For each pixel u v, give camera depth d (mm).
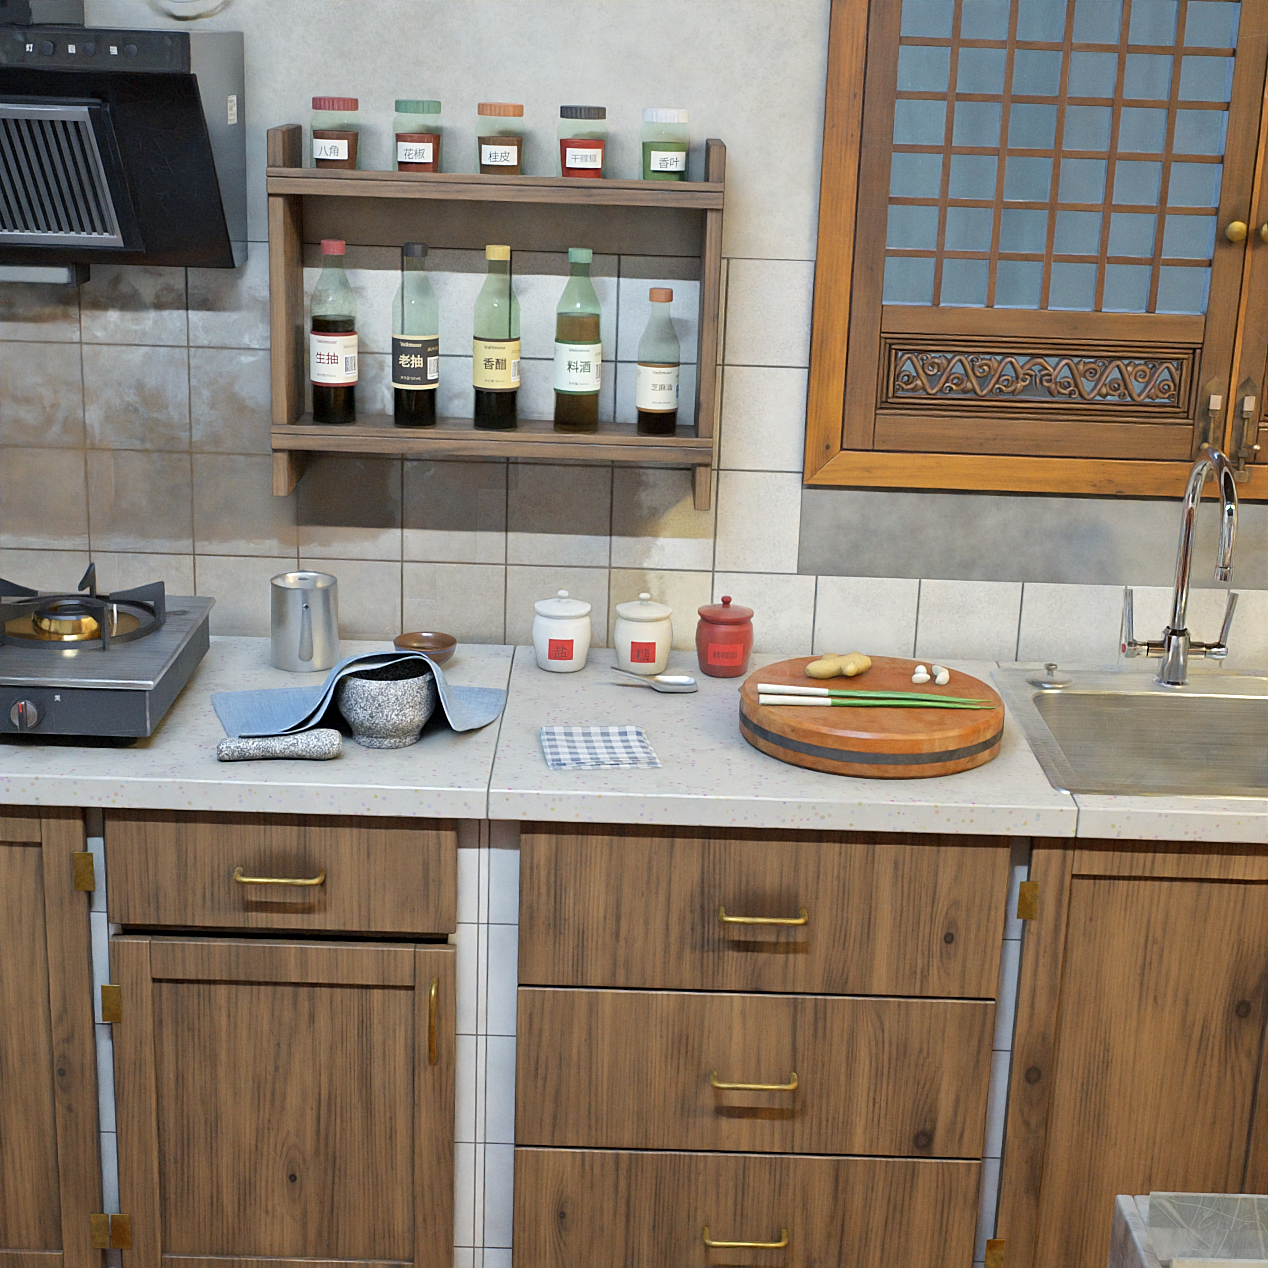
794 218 2896
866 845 2504
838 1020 2570
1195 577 3047
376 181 2709
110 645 2622
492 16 2818
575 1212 2646
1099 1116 2617
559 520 3016
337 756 2554
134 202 2698
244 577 3039
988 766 2601
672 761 2578
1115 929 2544
